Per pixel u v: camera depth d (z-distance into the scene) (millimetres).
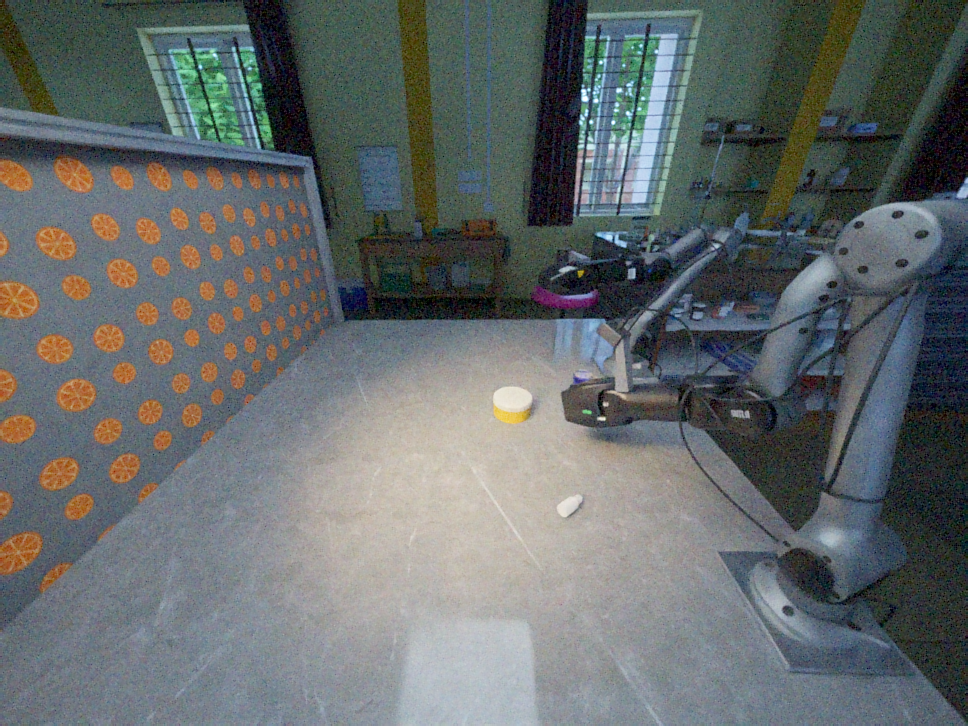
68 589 479
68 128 488
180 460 692
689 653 403
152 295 634
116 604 461
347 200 3756
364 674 390
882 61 3521
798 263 1646
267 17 2970
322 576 490
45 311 480
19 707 370
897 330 282
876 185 3567
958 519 1393
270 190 985
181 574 496
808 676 383
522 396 812
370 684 383
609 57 3155
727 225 4249
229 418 825
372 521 569
